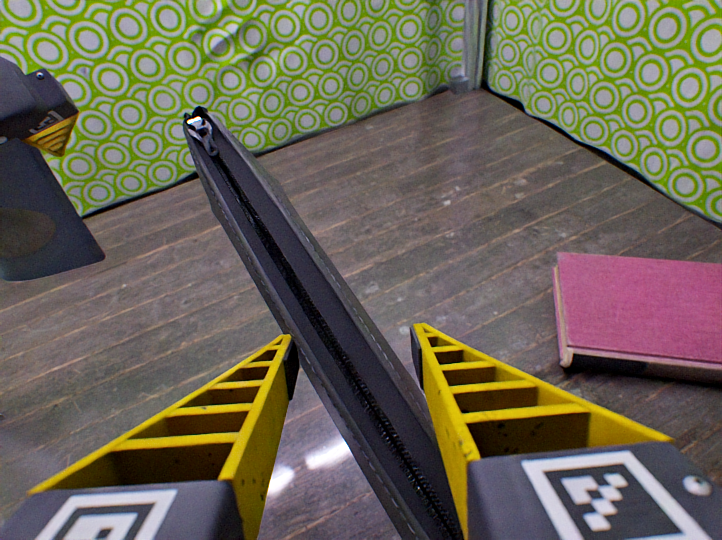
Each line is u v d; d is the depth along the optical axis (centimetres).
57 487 7.1
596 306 43.2
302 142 78.2
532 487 6.2
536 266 51.6
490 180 64.0
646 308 42.3
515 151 68.4
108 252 63.3
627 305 42.8
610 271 46.0
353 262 55.7
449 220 59.0
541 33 65.7
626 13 52.8
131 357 49.5
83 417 44.8
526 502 6.0
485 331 46.2
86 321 54.3
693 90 49.7
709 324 40.2
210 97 66.9
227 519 6.5
